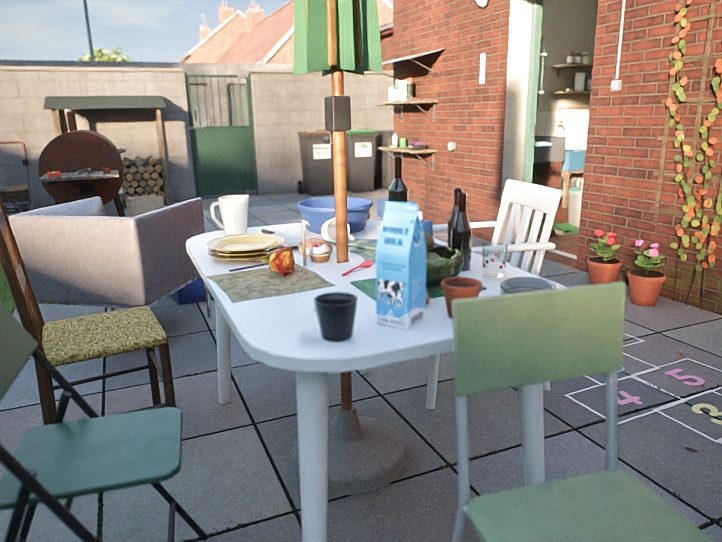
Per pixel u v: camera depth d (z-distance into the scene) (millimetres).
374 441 1922
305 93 8617
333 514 1695
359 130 8864
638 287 3403
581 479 1111
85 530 1103
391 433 1999
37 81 7234
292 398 2398
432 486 1813
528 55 4780
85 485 1138
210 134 8270
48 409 1776
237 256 1790
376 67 1618
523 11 4662
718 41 3086
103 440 1297
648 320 3197
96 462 1214
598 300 1082
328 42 1538
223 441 2091
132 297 2689
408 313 1184
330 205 2380
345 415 1896
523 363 1059
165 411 1420
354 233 2191
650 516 1006
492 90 4948
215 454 2011
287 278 1597
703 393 2361
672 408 2255
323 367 1072
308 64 1536
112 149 4264
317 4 1523
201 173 8350
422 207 6357
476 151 5277
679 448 1989
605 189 3929
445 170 5817
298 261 1785
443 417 2223
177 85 7889
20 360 1243
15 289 1659
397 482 1837
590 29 7199
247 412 2298
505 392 2411
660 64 3425
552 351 1072
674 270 3507
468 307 1013
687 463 1904
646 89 3534
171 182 8161
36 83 7234
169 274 2888
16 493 1118
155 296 2771
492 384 1049
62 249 2694
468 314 1015
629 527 981
